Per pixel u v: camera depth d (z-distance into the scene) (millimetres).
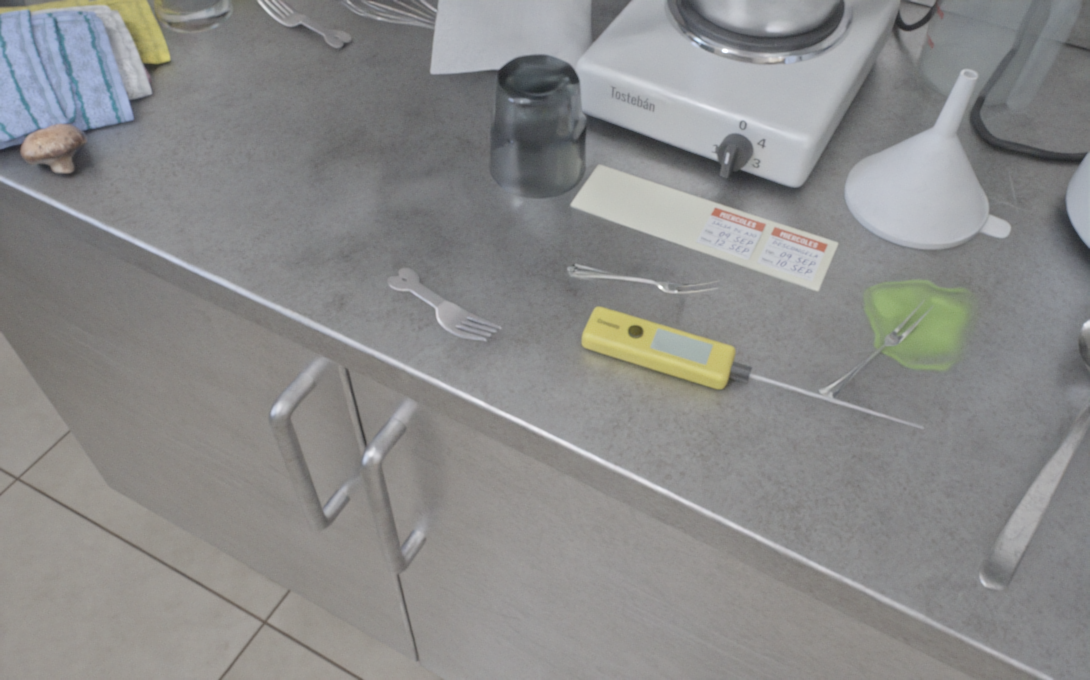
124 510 1574
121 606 1472
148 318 892
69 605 1471
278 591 1491
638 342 675
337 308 710
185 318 850
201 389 955
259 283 723
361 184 797
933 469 635
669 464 631
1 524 1554
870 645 654
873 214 773
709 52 823
